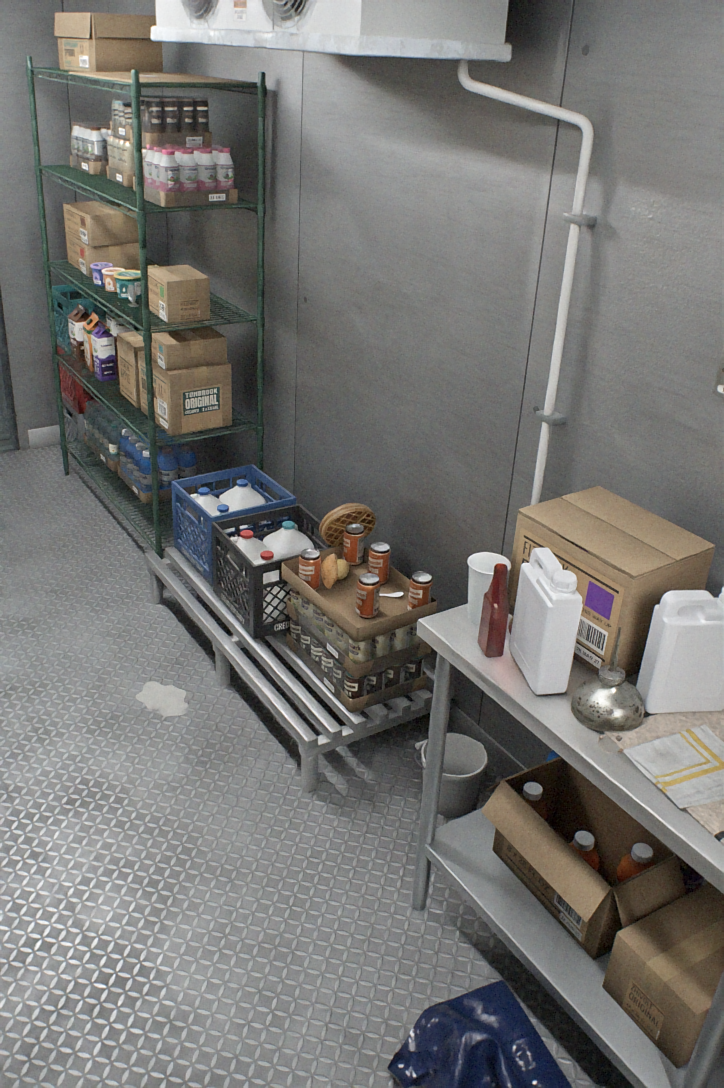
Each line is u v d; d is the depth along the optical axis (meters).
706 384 1.950
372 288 2.901
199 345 3.471
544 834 2.063
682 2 1.792
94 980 2.190
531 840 2.079
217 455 4.208
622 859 2.055
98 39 3.370
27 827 2.598
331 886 2.476
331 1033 2.104
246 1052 2.053
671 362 2.013
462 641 1.965
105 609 3.581
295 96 3.031
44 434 4.872
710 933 1.892
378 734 3.024
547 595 1.735
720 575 2.026
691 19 1.785
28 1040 2.046
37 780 2.762
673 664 1.718
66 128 4.309
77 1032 2.071
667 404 2.047
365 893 2.461
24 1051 2.022
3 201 4.298
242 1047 2.063
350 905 2.424
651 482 2.133
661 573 1.788
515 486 2.537
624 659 1.842
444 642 1.964
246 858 2.545
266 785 2.796
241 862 2.532
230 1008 2.146
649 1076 1.794
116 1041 2.058
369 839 2.628
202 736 2.974
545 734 1.743
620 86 1.961
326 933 2.344
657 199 1.949
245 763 2.875
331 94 2.858
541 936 2.076
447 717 2.130
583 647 1.895
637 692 1.751
